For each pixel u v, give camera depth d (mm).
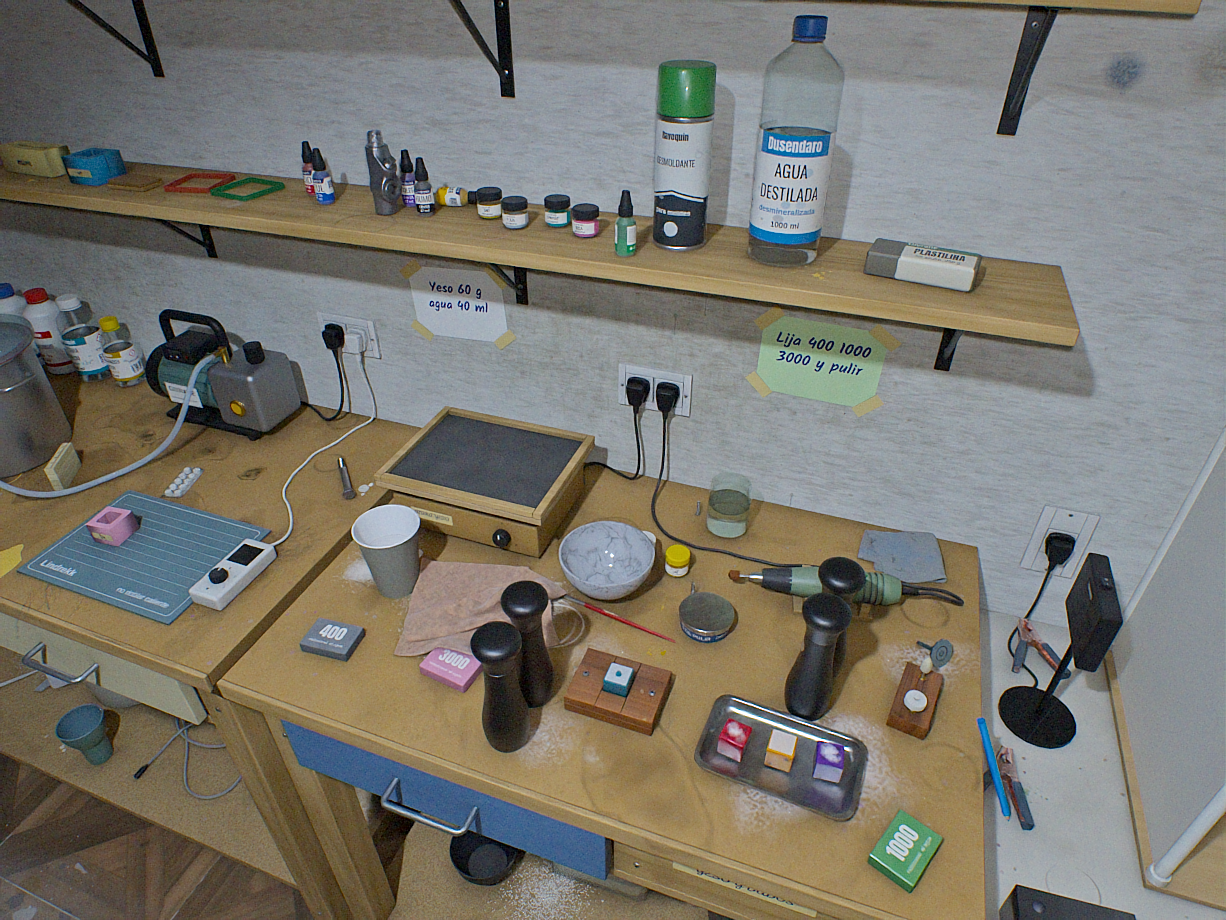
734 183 992
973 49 822
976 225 918
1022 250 915
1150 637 1012
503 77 1001
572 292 1166
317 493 1269
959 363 1018
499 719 836
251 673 967
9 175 1262
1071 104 818
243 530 1187
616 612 1052
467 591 1079
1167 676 941
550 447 1201
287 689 947
